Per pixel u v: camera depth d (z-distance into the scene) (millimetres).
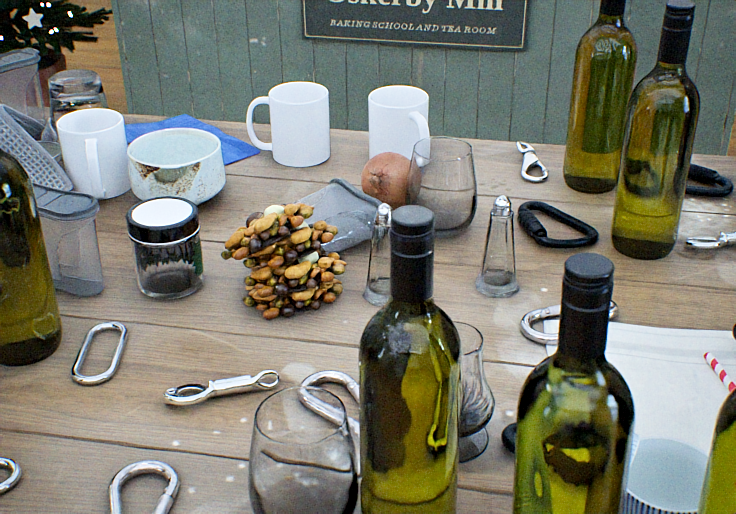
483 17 2649
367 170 1234
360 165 1378
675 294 1088
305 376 966
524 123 2791
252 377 944
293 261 1038
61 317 1059
